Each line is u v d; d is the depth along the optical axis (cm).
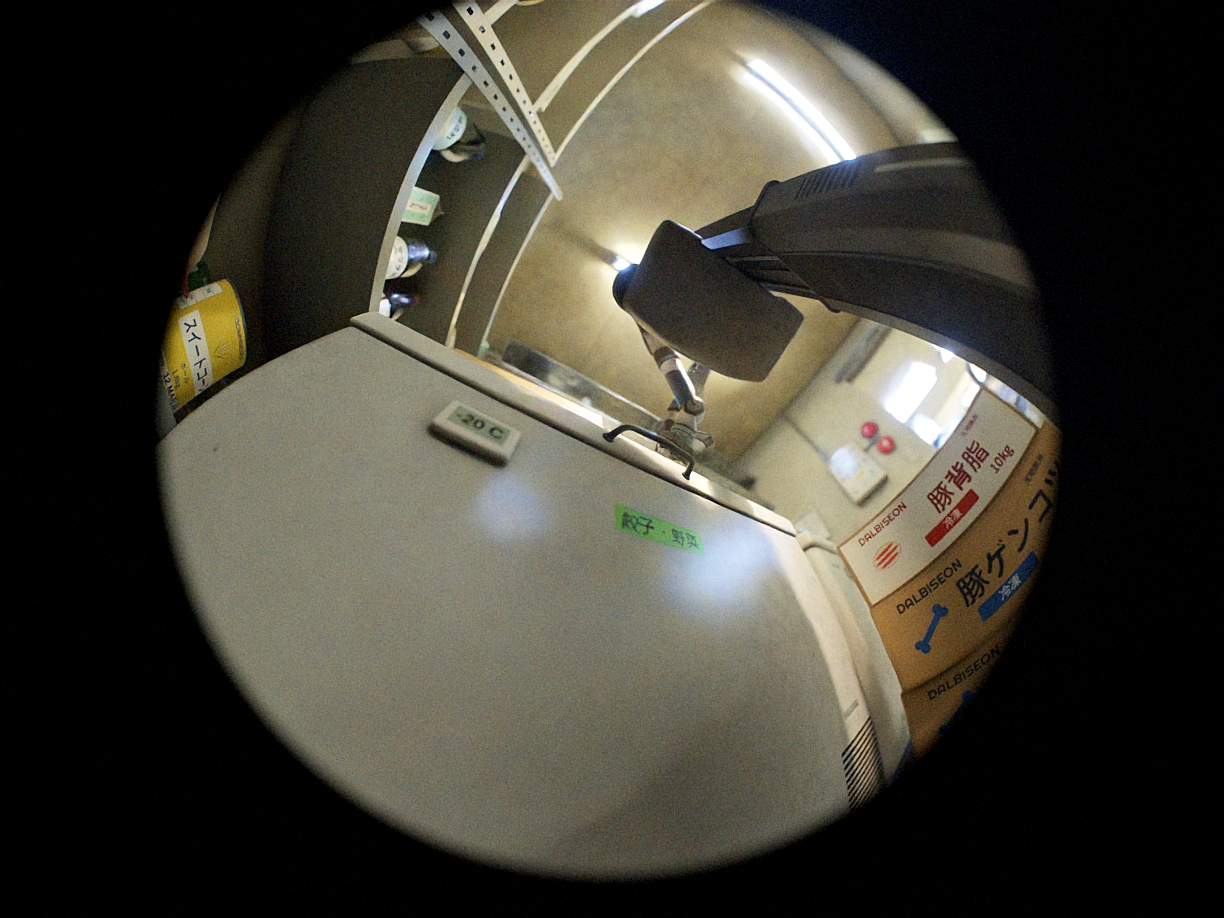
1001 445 13.1
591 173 115.2
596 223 134.1
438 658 10.1
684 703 14.3
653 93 80.2
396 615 10.5
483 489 21.7
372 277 29.7
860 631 36.2
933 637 13.3
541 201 77.9
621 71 36.7
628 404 164.4
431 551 15.0
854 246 15.2
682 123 92.8
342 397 17.9
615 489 32.4
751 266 42.6
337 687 5.1
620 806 6.0
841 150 78.8
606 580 21.4
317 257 24.9
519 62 21.3
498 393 33.3
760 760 10.1
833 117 64.2
